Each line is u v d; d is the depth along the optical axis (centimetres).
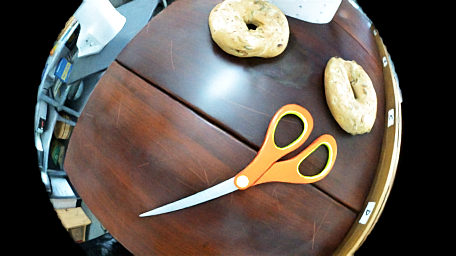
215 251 12.1
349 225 11.4
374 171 12.5
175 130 14.7
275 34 13.7
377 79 15.2
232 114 14.8
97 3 21.0
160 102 15.3
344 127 12.8
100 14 25.6
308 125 13.5
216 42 15.1
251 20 15.8
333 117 14.3
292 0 14.3
